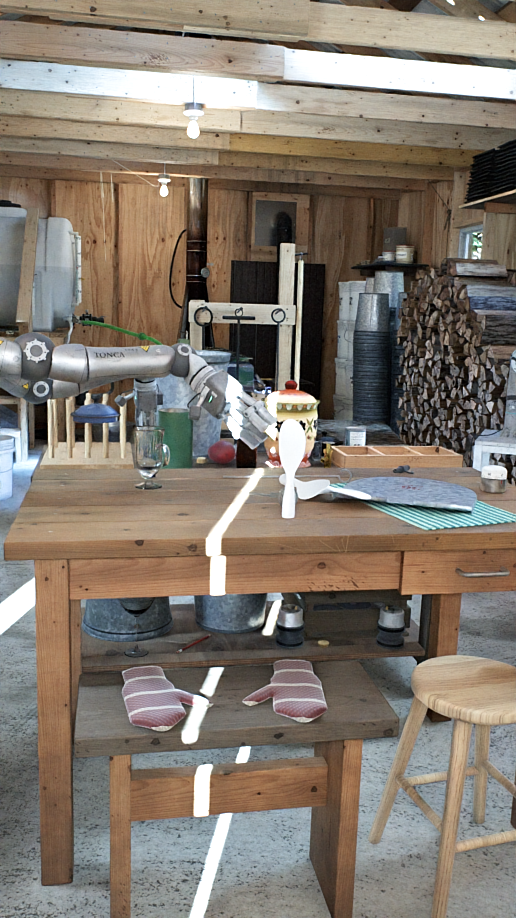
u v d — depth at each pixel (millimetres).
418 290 5599
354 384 6440
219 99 4477
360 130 5296
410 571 1673
